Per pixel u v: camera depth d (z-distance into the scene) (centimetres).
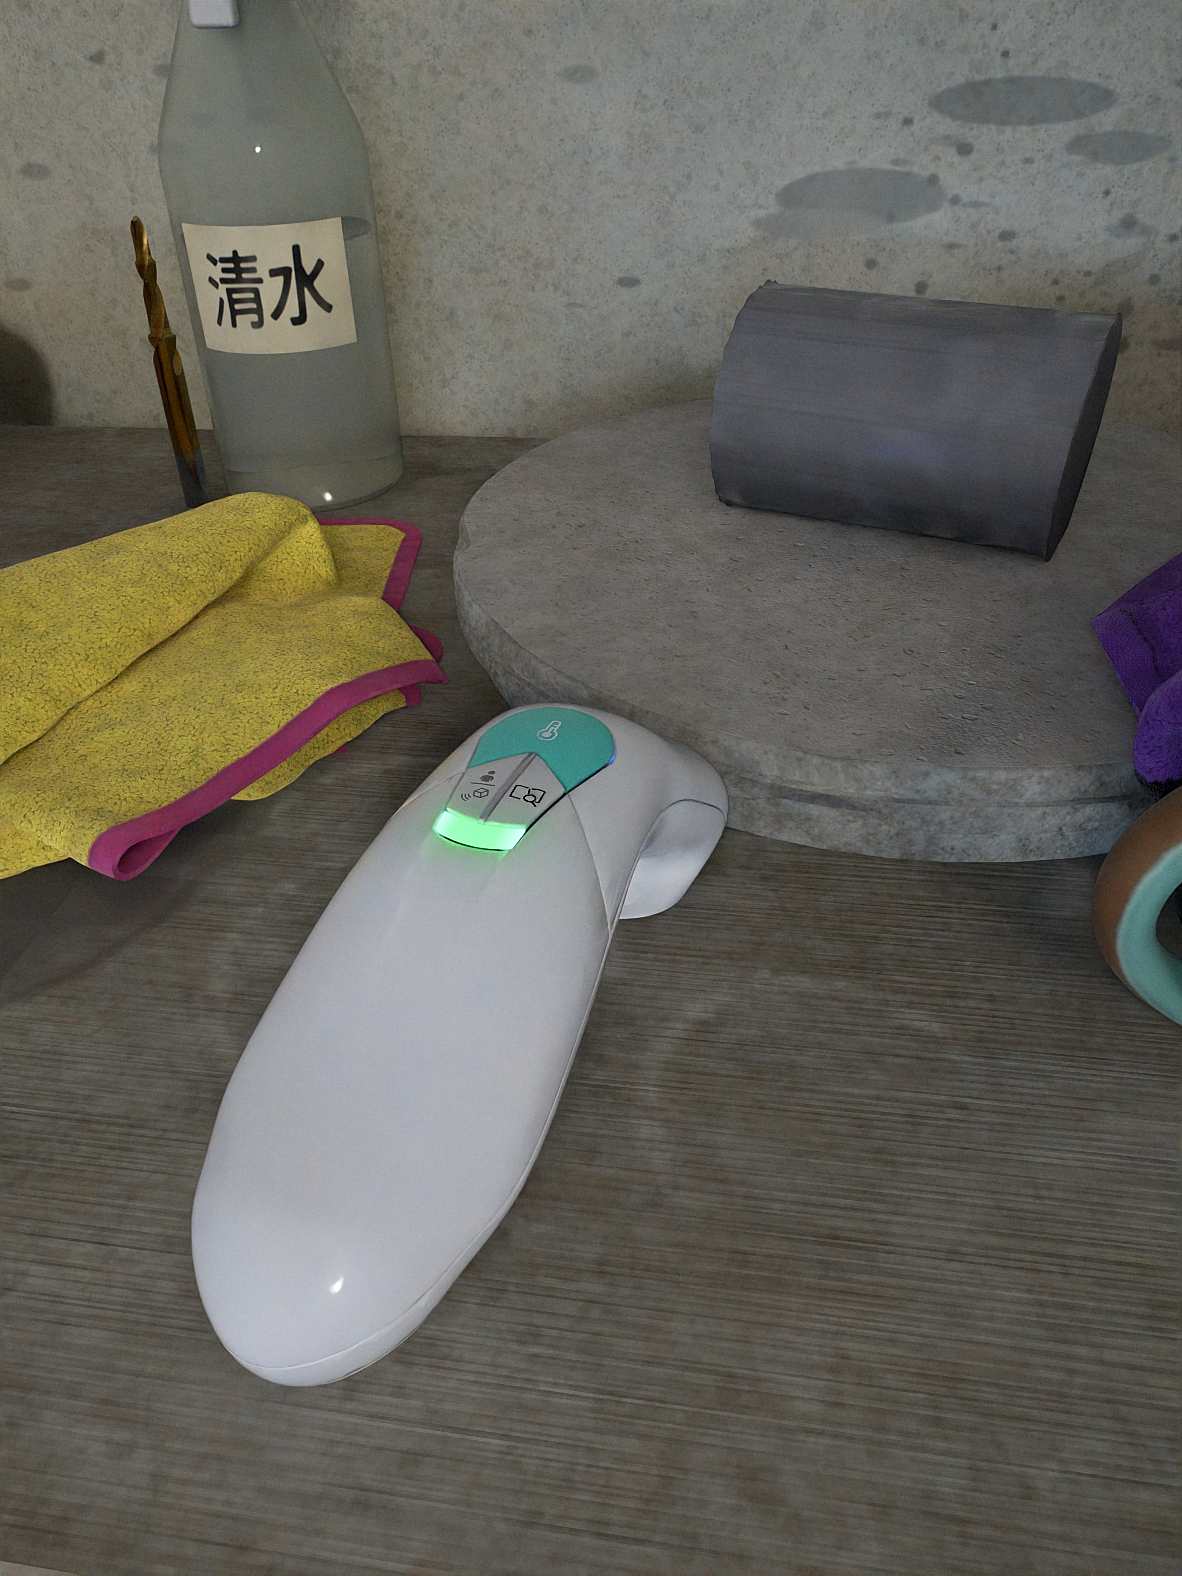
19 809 26.7
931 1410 16.8
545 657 29.2
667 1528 15.6
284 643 31.8
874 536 34.7
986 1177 20.0
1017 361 29.8
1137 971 16.9
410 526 43.3
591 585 32.6
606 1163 20.4
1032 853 26.7
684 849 24.9
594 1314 18.1
